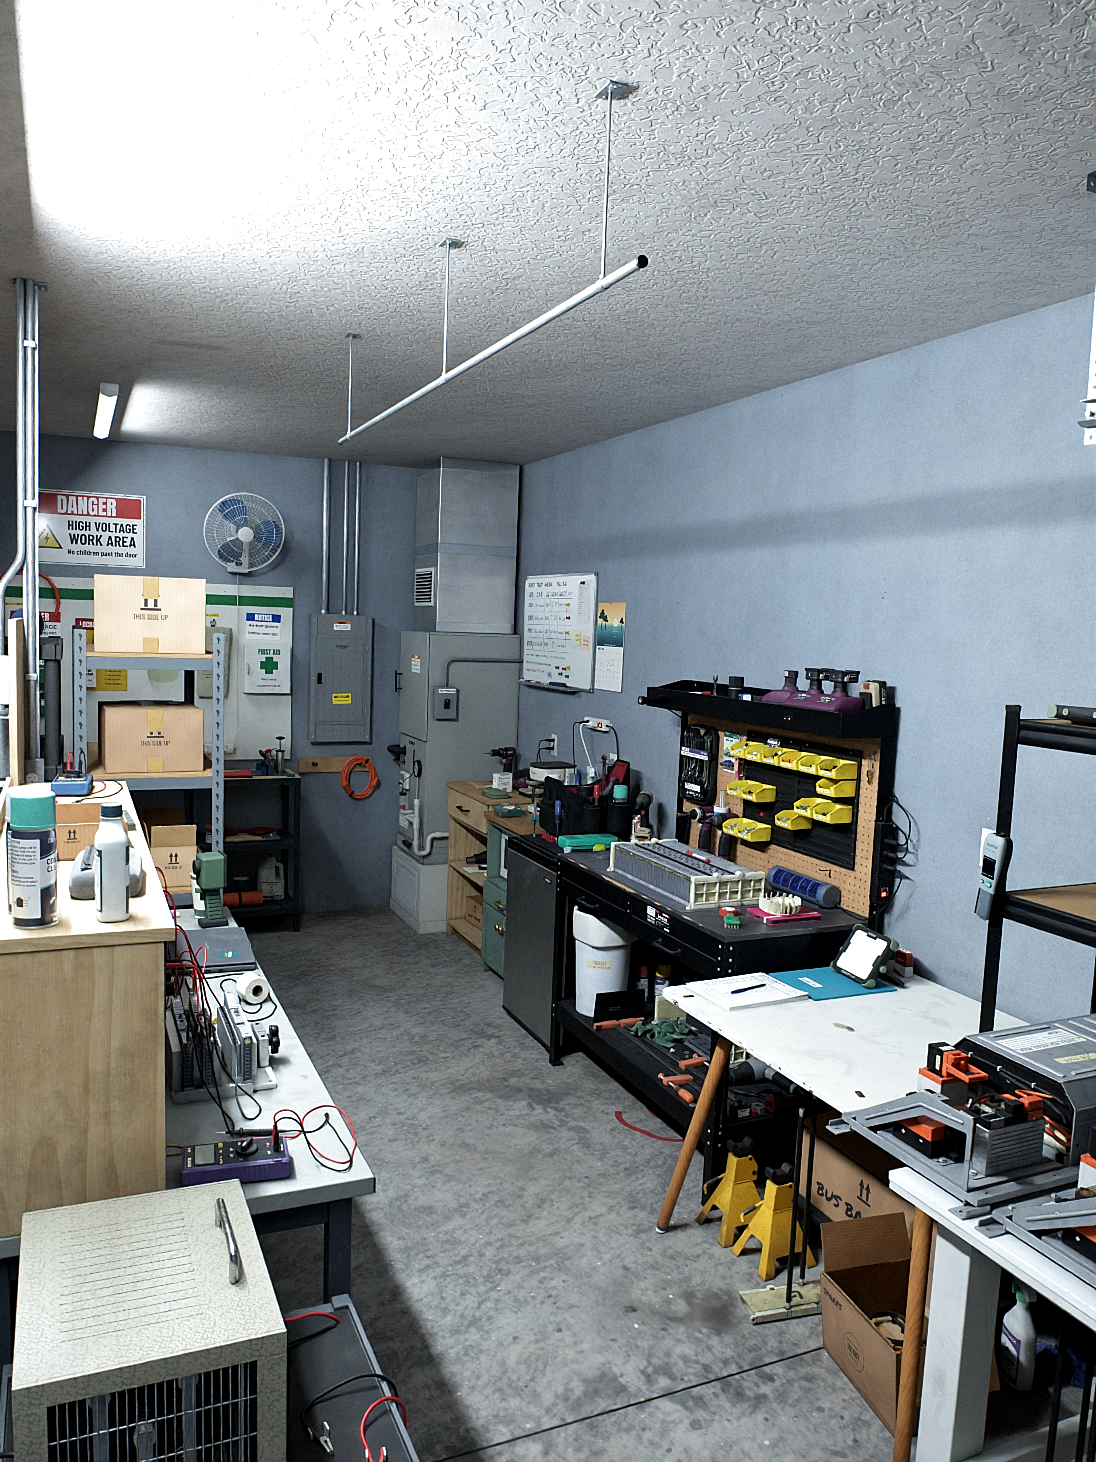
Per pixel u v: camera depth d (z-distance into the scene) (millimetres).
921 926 3373
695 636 4577
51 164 2215
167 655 3359
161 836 3443
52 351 3857
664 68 1754
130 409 4938
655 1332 2757
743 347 3484
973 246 2495
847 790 3541
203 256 2774
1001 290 2800
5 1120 1556
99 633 3317
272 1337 1262
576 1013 4295
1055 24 1571
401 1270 2985
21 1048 1554
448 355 3739
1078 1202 1761
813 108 1868
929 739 3337
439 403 4574
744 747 4041
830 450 3758
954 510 3233
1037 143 1958
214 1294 1331
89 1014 1588
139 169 2231
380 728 6649
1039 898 2449
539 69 1773
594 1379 2573
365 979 5410
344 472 6388
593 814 4741
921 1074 2332
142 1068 1628
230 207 2430
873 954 3241
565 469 5749
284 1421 1279
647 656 4956
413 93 1870
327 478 6282
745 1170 3225
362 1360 1610
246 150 2125
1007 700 3056
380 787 6689
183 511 6045
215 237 2630
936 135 1947
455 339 3522
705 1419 2451
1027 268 2625
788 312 3081
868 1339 2468
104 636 3324
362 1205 3313
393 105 1917
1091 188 2078
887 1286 2746
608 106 1835
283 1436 1281
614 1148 3743
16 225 2580
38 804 1562
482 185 2262
